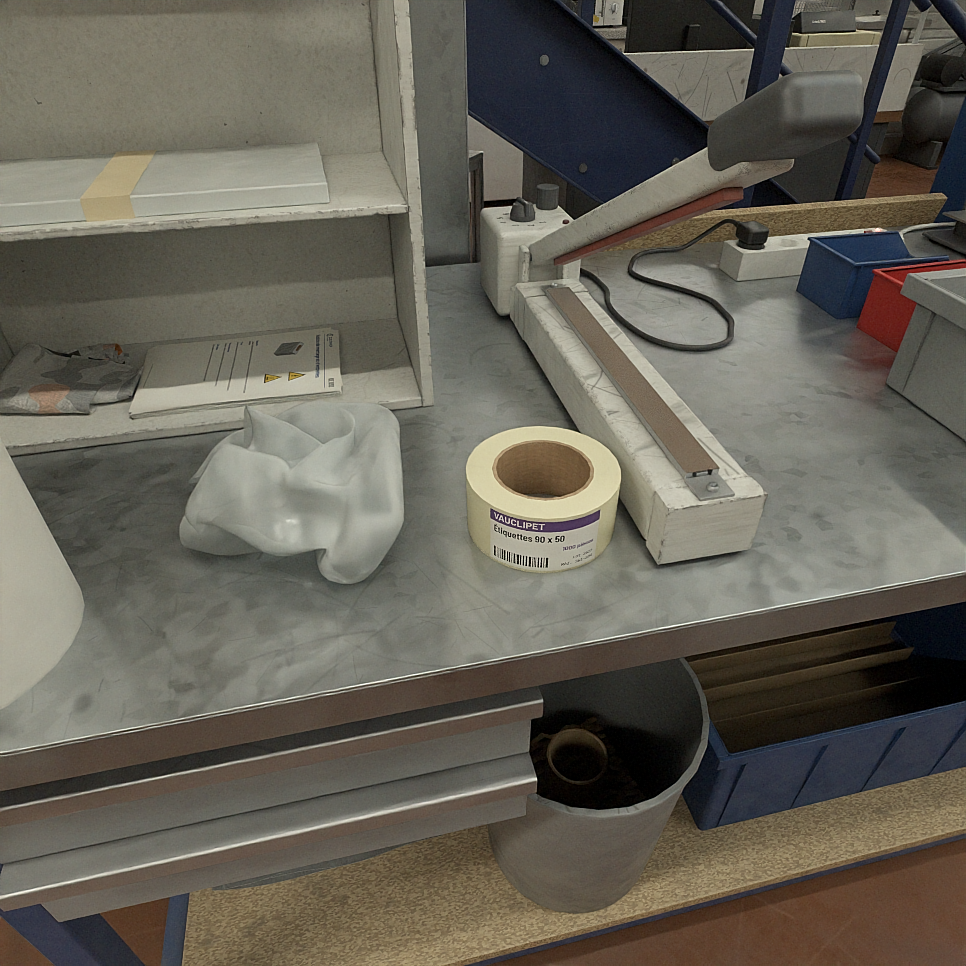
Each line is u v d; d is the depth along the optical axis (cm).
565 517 50.1
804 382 76.8
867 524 57.8
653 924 111.7
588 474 55.6
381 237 81.8
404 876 101.8
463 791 60.9
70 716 43.7
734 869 102.3
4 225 55.6
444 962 93.1
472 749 61.1
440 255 107.7
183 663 46.9
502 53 122.3
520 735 61.4
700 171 43.5
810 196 285.8
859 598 52.3
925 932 110.6
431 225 104.6
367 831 65.7
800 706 119.7
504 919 97.2
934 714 98.2
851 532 57.0
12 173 62.5
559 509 50.8
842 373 78.4
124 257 76.9
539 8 119.4
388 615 50.2
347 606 50.9
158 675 46.1
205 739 45.2
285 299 83.8
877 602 53.2
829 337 85.7
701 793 103.5
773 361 80.7
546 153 134.3
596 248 65.2
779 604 50.8
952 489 61.5
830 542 56.1
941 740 105.8
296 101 71.6
